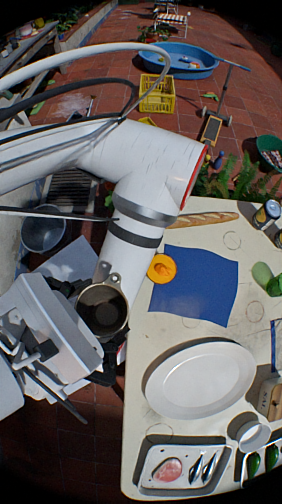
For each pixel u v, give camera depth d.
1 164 0.181
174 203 0.336
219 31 2.758
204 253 0.669
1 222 1.067
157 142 0.301
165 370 0.565
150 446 0.502
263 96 1.933
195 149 0.296
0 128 0.878
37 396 0.175
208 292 0.637
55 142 0.249
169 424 0.526
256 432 0.488
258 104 1.869
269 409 0.441
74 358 0.145
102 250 0.393
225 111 1.796
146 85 1.921
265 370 0.560
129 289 0.394
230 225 0.695
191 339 0.601
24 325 0.193
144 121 1.659
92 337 0.246
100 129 0.314
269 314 0.611
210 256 0.666
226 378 0.557
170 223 0.357
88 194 1.499
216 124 1.641
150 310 0.626
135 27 2.676
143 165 0.310
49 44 1.732
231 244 0.677
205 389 0.550
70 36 1.827
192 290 0.640
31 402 1.131
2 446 0.990
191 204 0.717
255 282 0.641
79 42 2.165
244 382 0.541
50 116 1.811
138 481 0.454
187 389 0.553
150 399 0.533
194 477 0.437
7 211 0.166
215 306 0.624
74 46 2.058
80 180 1.562
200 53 2.030
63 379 0.185
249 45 2.572
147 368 0.580
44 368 0.177
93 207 1.477
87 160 0.337
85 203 1.506
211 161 1.603
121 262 0.370
